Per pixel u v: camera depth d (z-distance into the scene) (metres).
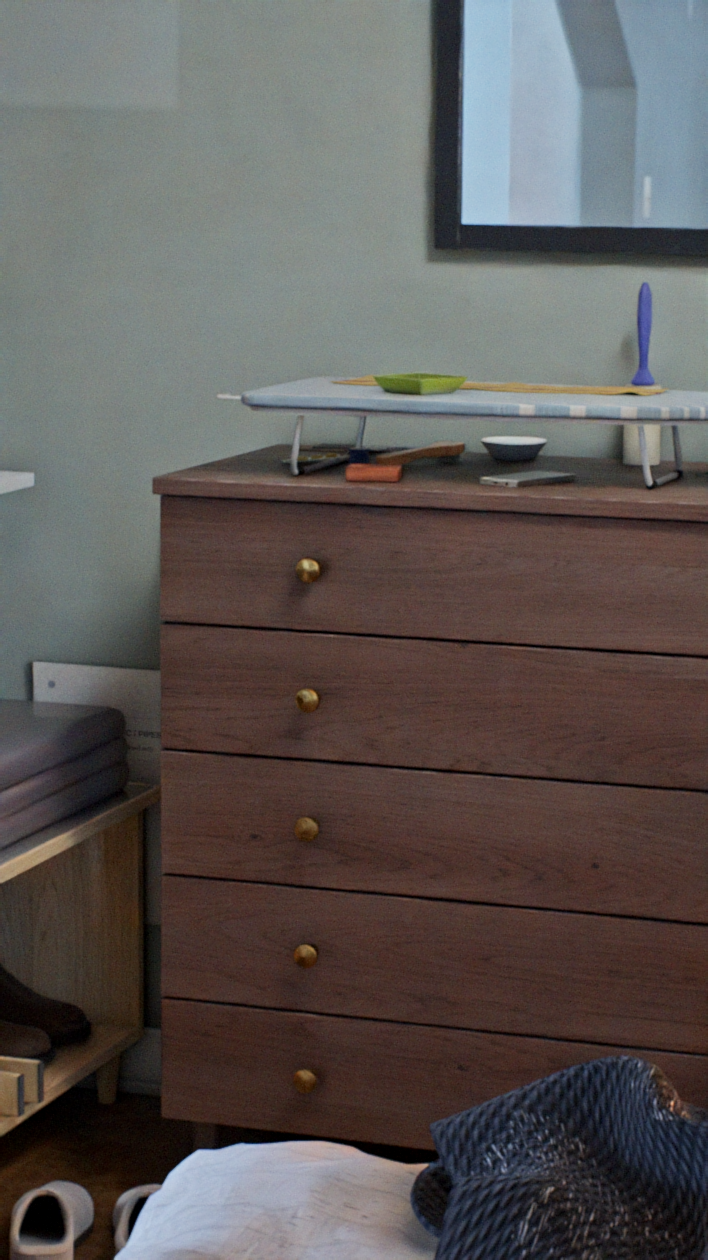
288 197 4.147
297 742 3.777
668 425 4.021
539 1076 3.738
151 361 4.249
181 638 3.808
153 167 4.205
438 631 3.694
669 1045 3.677
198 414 4.238
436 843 3.737
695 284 3.981
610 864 3.667
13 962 4.410
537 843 3.694
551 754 3.671
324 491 3.707
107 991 4.367
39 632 4.370
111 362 4.270
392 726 3.733
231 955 3.851
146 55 4.184
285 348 4.181
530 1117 2.192
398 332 4.124
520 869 3.706
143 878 4.365
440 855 3.737
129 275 4.241
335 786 3.769
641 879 3.657
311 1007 3.825
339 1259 2.104
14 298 4.304
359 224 4.120
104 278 4.254
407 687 3.719
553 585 3.638
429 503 3.665
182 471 3.842
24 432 4.330
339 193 4.122
